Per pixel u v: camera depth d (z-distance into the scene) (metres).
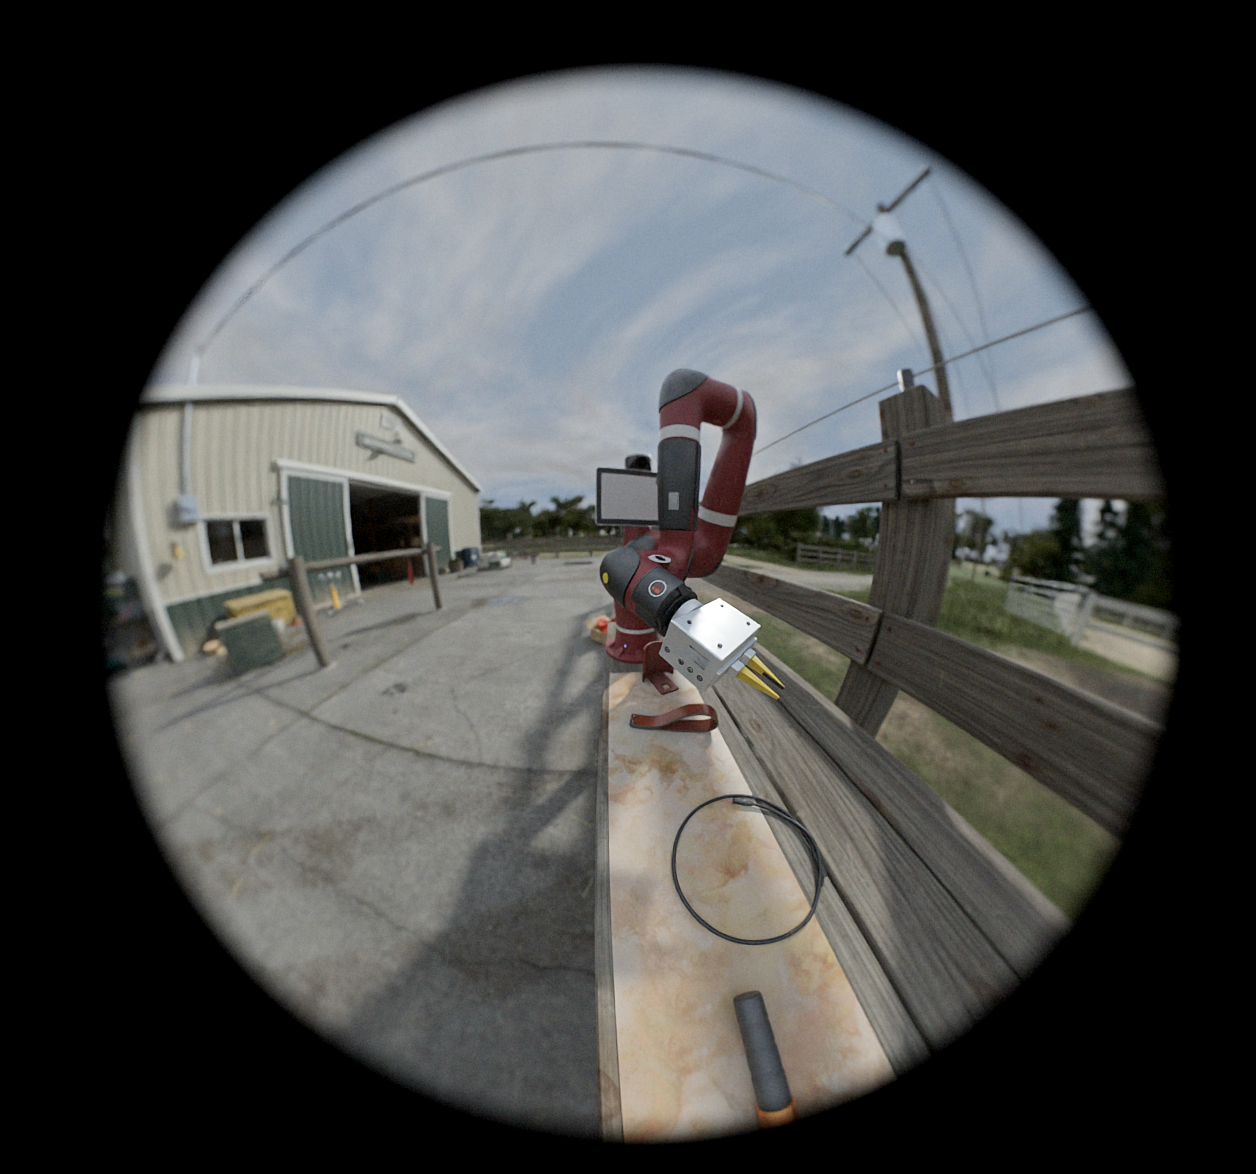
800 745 0.333
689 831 0.216
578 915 0.322
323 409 1.760
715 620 0.278
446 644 1.918
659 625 0.301
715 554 0.586
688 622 0.259
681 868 0.170
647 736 0.389
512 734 1.011
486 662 1.683
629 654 0.684
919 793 0.165
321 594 2.687
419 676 1.346
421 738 0.835
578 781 0.801
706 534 0.571
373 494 5.322
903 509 0.287
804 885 0.124
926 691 0.233
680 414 0.355
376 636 1.882
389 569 6.613
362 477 3.387
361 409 2.718
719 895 0.135
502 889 0.349
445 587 4.821
